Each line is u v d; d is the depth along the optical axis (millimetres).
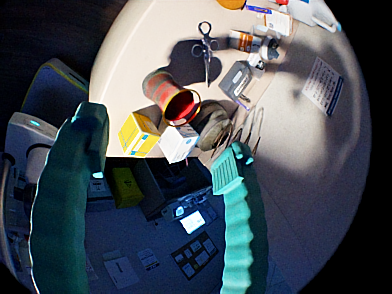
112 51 283
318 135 202
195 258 1294
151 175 1618
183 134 240
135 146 224
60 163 58
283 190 276
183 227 1753
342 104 107
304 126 247
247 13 171
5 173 219
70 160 62
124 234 1253
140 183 1784
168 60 204
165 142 278
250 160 107
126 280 673
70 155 64
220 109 322
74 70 674
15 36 242
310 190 195
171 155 264
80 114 77
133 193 1428
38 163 321
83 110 79
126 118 248
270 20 176
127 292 580
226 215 95
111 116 228
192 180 2457
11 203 377
